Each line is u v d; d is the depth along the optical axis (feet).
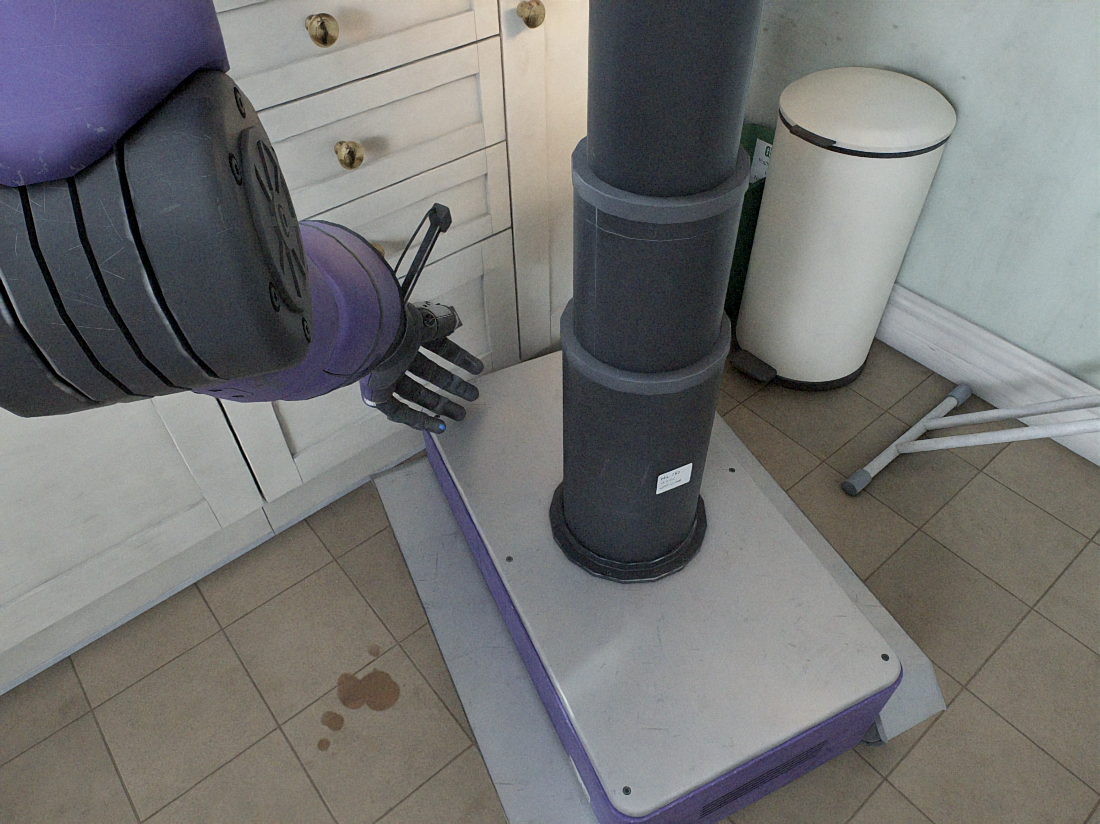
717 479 3.478
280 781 3.490
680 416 2.533
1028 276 4.533
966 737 3.586
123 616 4.023
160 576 4.036
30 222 0.816
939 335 5.114
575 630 2.977
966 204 4.615
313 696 3.760
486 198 3.794
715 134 1.916
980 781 3.452
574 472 2.906
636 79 1.815
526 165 3.809
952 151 4.530
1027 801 3.392
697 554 3.207
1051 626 3.965
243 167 0.907
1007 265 4.599
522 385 3.912
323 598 4.131
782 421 4.976
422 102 3.266
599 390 2.486
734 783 2.744
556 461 3.563
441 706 3.718
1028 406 4.233
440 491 3.900
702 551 3.216
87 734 3.647
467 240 3.832
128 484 3.373
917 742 3.573
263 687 3.794
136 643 3.965
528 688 3.187
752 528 3.293
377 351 1.989
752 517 3.332
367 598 4.127
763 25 5.099
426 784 3.473
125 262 0.831
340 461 4.122
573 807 2.871
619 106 1.883
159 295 0.859
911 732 3.605
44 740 3.630
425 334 3.003
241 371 0.977
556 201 4.126
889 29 4.477
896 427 4.927
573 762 2.917
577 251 2.288
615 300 2.249
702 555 3.203
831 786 3.445
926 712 3.227
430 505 3.841
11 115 0.778
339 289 1.641
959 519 4.431
